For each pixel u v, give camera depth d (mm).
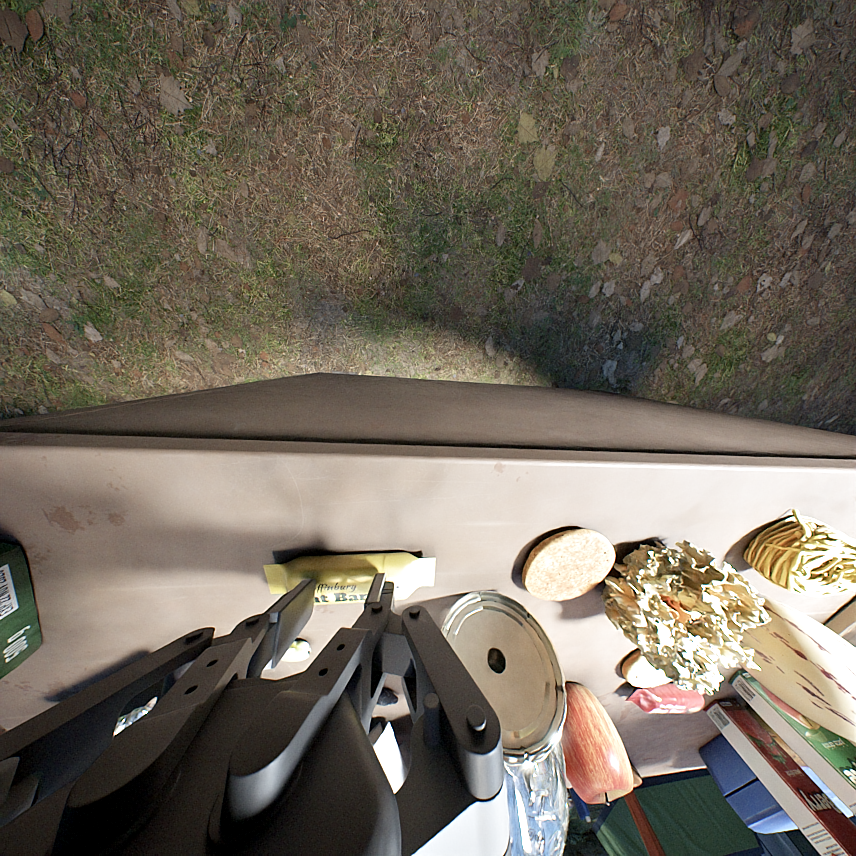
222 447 131
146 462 122
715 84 705
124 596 155
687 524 179
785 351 1060
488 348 934
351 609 181
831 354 1088
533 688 132
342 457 133
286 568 142
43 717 55
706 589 148
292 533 148
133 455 120
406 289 834
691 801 3311
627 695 287
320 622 183
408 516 152
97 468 121
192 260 747
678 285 911
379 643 88
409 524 154
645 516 172
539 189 760
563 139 722
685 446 249
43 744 51
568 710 233
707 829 3154
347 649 68
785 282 945
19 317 761
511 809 123
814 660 154
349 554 154
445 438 216
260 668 87
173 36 581
